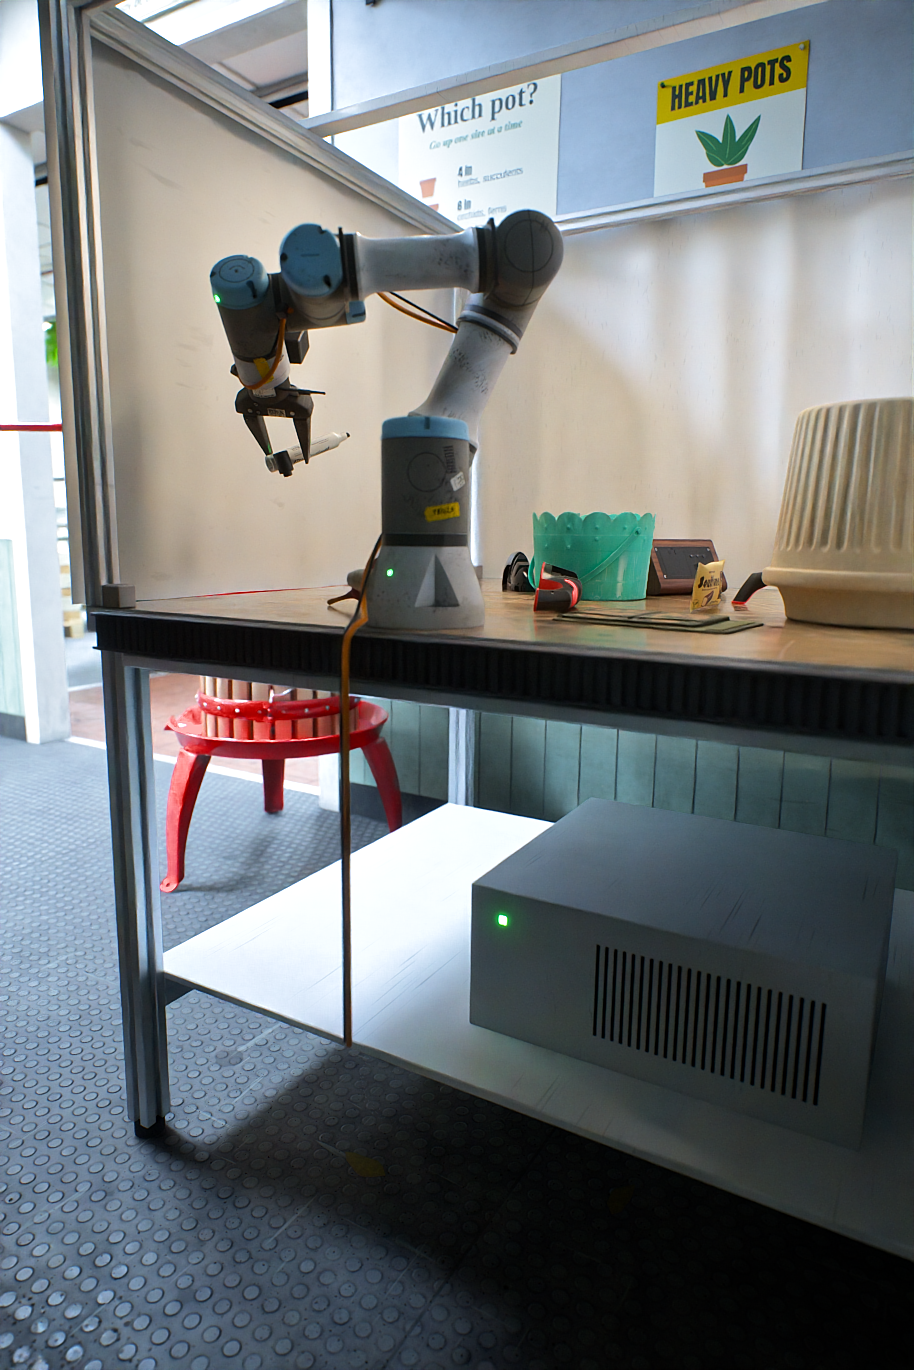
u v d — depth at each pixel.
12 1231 1.008
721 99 1.741
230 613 0.977
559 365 1.694
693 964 0.884
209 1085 1.278
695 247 1.539
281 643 0.867
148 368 1.119
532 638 0.777
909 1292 0.941
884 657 0.681
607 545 1.204
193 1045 1.377
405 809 2.406
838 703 0.610
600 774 2.083
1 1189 1.072
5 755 3.117
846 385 1.458
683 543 1.402
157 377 1.132
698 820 1.238
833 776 1.805
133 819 1.085
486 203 2.036
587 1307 0.918
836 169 1.371
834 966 0.821
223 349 1.240
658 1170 1.118
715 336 1.534
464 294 1.723
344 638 0.784
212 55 2.507
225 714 1.962
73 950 1.682
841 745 0.651
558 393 1.702
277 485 1.361
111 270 1.069
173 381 1.158
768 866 1.069
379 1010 1.064
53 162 0.986
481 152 2.025
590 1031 0.955
